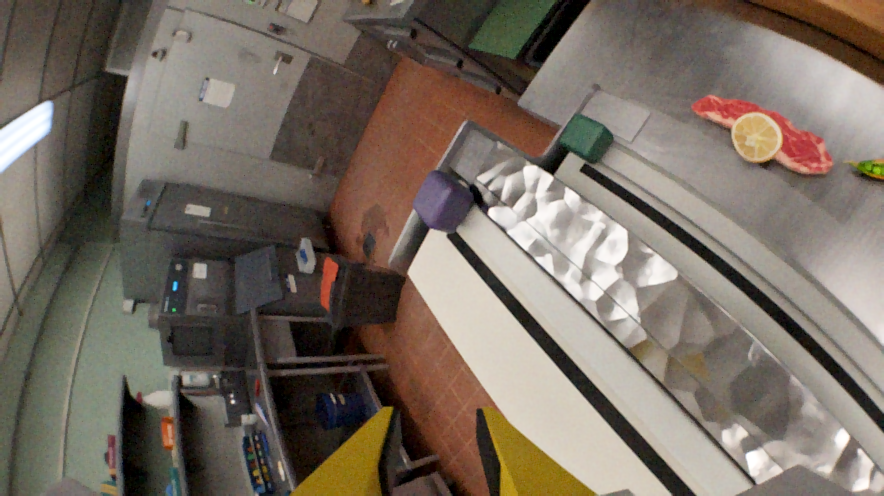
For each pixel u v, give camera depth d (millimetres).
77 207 1390
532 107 402
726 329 100
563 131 242
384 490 62
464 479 1683
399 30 969
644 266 121
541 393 154
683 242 191
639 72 312
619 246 128
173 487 940
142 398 1133
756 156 230
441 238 208
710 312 104
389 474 65
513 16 878
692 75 275
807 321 142
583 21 360
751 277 165
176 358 1527
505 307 171
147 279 1593
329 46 2162
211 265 1867
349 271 1769
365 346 2440
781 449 83
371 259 2470
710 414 101
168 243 1613
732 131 242
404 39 1243
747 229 167
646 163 209
